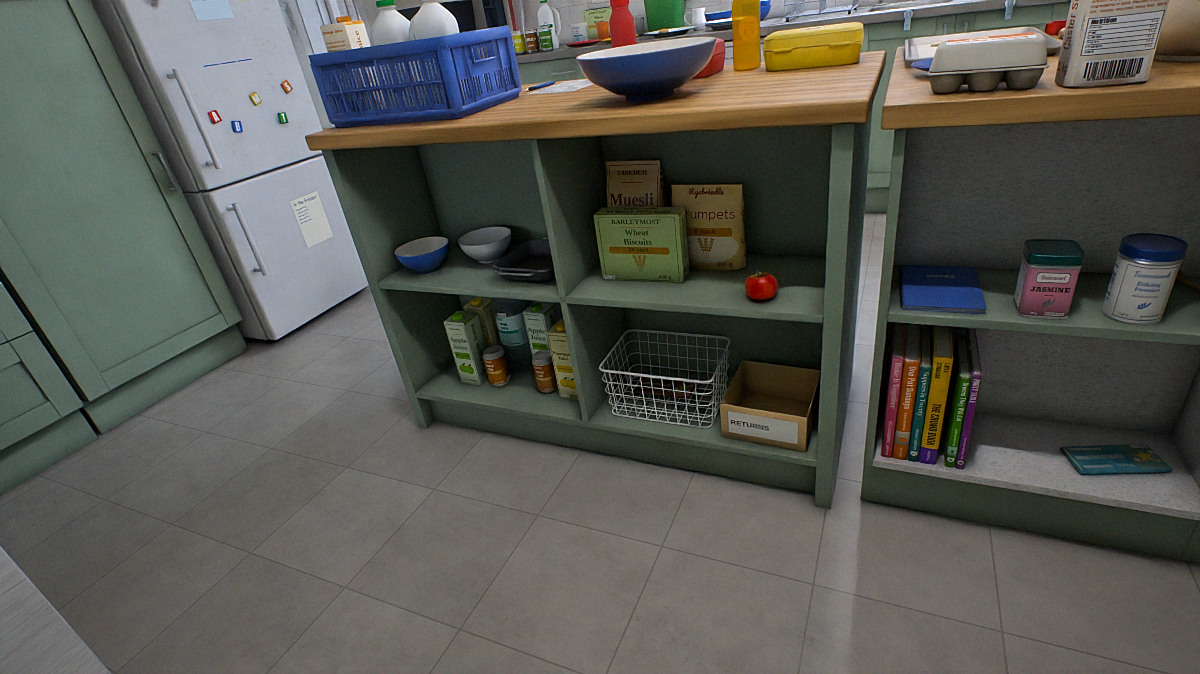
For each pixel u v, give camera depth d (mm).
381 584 1384
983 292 1143
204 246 2330
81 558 1591
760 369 1558
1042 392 1304
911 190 1214
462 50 1358
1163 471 1154
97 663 810
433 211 1837
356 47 1431
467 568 1391
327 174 2689
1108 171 1070
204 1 2157
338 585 1398
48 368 1918
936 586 1197
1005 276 1187
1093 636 1072
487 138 1265
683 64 1136
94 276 2022
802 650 1119
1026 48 870
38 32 1836
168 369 2313
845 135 1004
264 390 2258
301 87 2535
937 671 1054
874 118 2778
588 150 1452
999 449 1269
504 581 1346
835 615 1171
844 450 1568
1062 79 878
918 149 1174
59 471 1964
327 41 1426
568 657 1168
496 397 1754
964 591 1179
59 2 1874
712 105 1081
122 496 1802
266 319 2491
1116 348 1203
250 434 2007
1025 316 1048
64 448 2029
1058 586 1163
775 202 1408
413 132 1335
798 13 2838
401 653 1223
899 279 1218
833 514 1389
